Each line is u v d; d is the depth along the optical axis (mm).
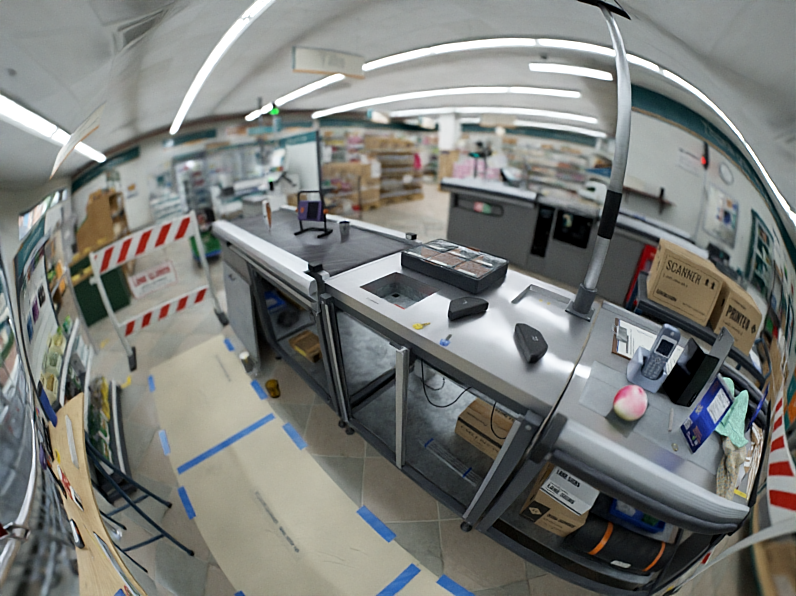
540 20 1678
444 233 4504
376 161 5615
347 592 732
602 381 563
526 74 3940
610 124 6093
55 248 2307
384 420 1310
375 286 991
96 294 2025
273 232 1523
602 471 402
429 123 9058
